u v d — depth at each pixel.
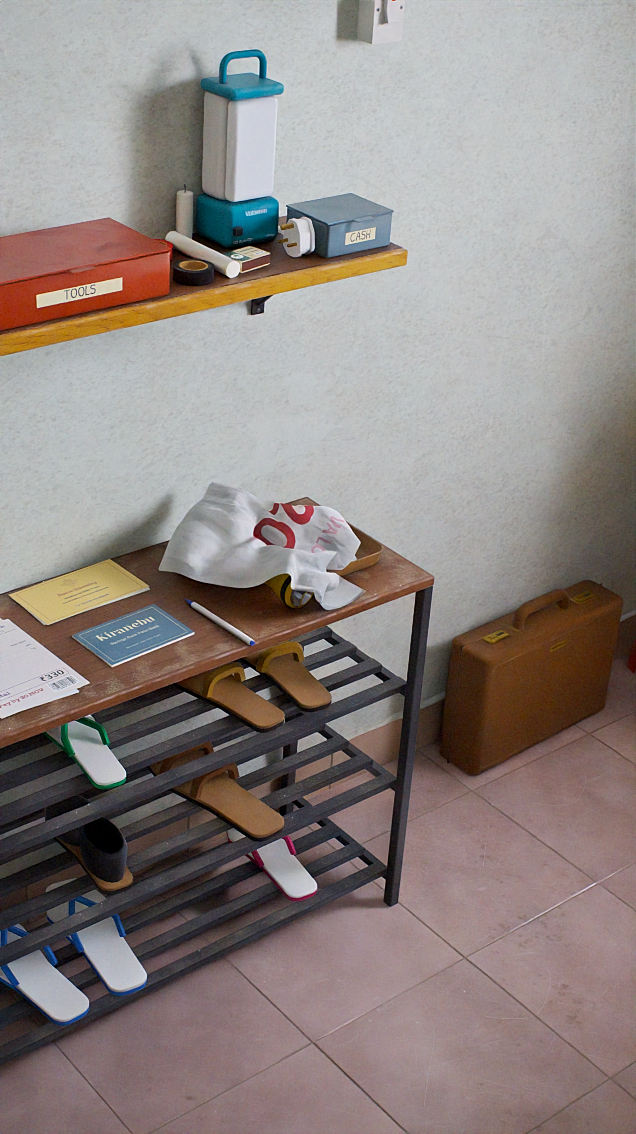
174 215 2.177
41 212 2.045
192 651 2.152
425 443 2.697
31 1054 2.341
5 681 2.060
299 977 2.509
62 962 2.416
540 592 3.089
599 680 3.125
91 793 2.478
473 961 2.561
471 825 2.857
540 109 2.533
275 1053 2.371
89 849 2.273
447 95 2.397
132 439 2.297
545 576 3.077
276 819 2.422
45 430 2.194
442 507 2.796
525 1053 2.397
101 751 2.246
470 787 2.952
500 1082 2.346
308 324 2.417
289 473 2.525
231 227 2.133
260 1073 2.336
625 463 3.087
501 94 2.466
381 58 2.287
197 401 2.344
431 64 2.351
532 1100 2.319
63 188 2.051
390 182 2.399
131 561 2.348
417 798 2.915
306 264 2.122
